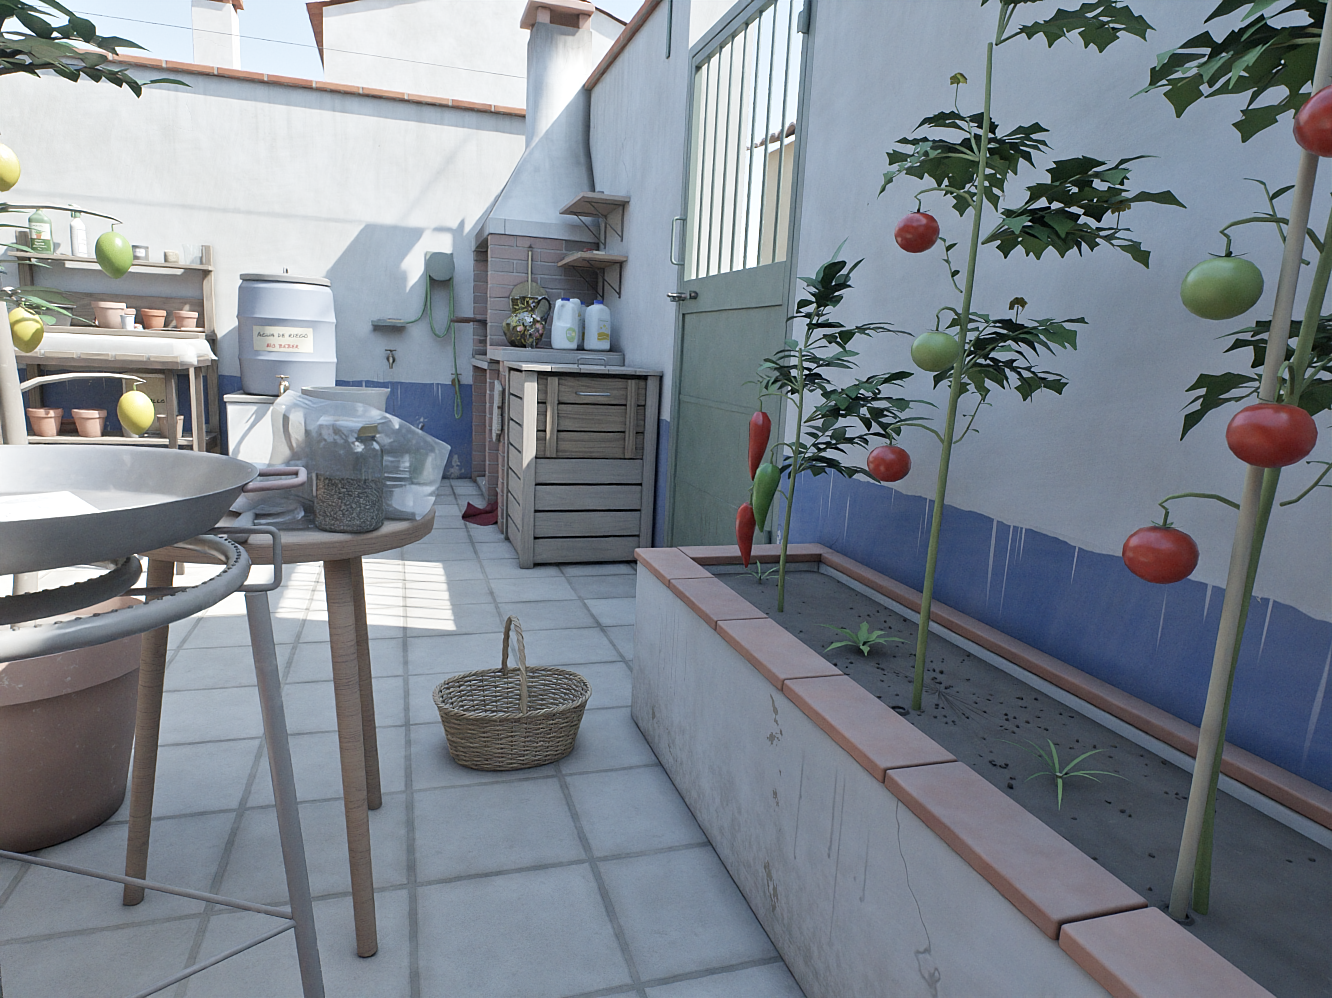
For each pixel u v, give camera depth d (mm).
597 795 1655
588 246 4339
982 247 1511
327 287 4646
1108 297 1245
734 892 1378
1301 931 766
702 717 1539
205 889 1319
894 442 1783
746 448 2571
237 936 1221
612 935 1262
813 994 1133
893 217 1780
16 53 1248
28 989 1105
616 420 3312
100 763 1435
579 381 3239
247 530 759
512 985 1154
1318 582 964
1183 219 1125
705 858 1466
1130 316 1208
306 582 2975
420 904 1310
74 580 2863
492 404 4345
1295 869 861
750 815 1332
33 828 1377
